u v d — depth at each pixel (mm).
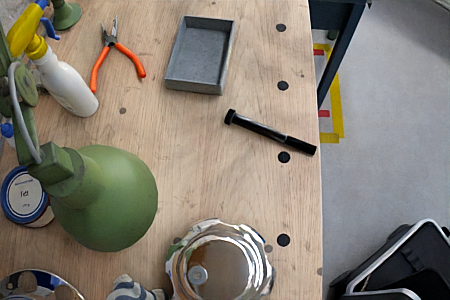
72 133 516
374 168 1398
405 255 1016
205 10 627
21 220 410
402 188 1353
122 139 512
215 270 349
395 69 1626
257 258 362
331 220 1304
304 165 492
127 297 377
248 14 621
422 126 1483
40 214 443
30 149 230
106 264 426
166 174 488
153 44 593
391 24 1760
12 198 429
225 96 545
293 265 428
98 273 420
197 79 554
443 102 1539
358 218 1303
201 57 574
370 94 1562
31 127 257
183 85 530
